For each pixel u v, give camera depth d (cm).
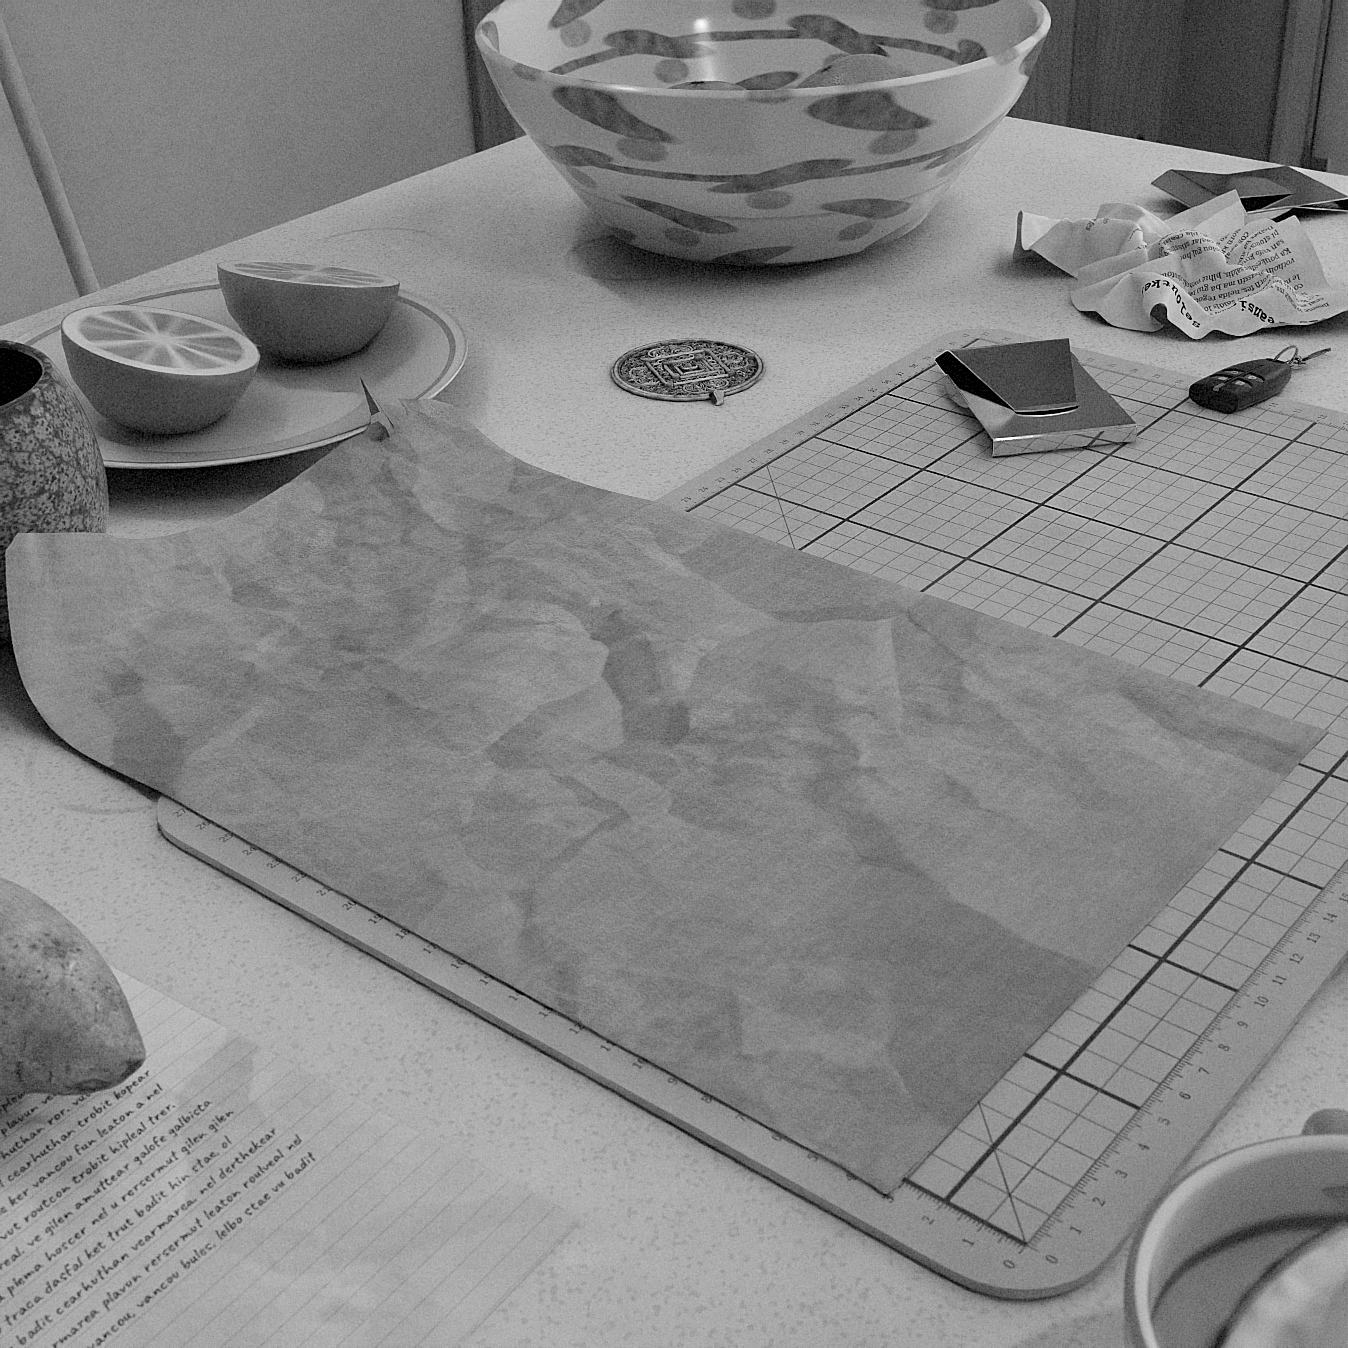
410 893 51.6
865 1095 44.7
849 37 102.7
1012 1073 45.4
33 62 220.9
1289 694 58.7
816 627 62.8
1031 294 88.3
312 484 71.7
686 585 65.4
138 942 51.1
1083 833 52.9
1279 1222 36.2
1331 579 64.5
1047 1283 40.1
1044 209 98.2
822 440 75.0
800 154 83.2
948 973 48.2
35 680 59.9
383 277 83.8
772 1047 46.2
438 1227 42.4
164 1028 48.2
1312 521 68.1
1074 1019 46.9
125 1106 45.9
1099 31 288.5
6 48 199.2
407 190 104.2
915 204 90.1
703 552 67.3
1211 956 48.6
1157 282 83.4
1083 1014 47.0
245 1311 40.6
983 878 51.4
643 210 88.7
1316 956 48.5
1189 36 309.3
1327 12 294.0
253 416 78.1
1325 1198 36.0
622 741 57.5
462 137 276.9
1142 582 64.8
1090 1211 41.7
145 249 240.7
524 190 103.5
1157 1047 45.9
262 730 58.7
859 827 53.5
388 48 261.1
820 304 88.1
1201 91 312.0
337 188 261.7
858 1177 42.8
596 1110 45.3
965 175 103.2
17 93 200.6
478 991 48.4
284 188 254.7
